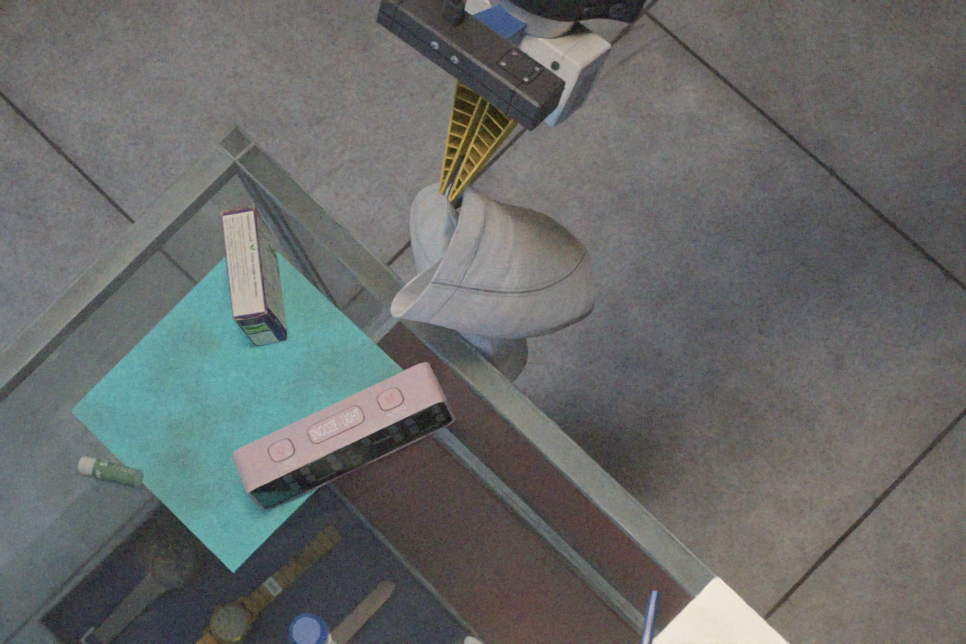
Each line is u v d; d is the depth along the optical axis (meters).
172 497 1.964
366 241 3.039
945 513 2.866
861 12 3.039
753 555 2.880
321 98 3.096
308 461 1.885
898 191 2.974
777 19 3.050
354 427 1.888
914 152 2.984
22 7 3.180
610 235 3.003
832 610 2.852
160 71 3.133
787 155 3.002
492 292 1.858
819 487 2.891
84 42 3.156
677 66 3.050
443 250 1.852
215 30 3.138
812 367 2.930
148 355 1.998
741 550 2.883
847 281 2.952
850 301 2.945
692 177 3.010
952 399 2.900
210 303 2.003
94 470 1.966
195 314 2.002
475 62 1.590
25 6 3.179
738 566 2.879
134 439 1.981
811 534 2.878
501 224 1.820
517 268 1.859
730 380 2.938
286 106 3.099
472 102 1.707
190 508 1.960
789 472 2.900
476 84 1.601
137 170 3.101
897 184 2.976
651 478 2.918
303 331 1.987
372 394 1.893
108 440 1.983
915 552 2.858
